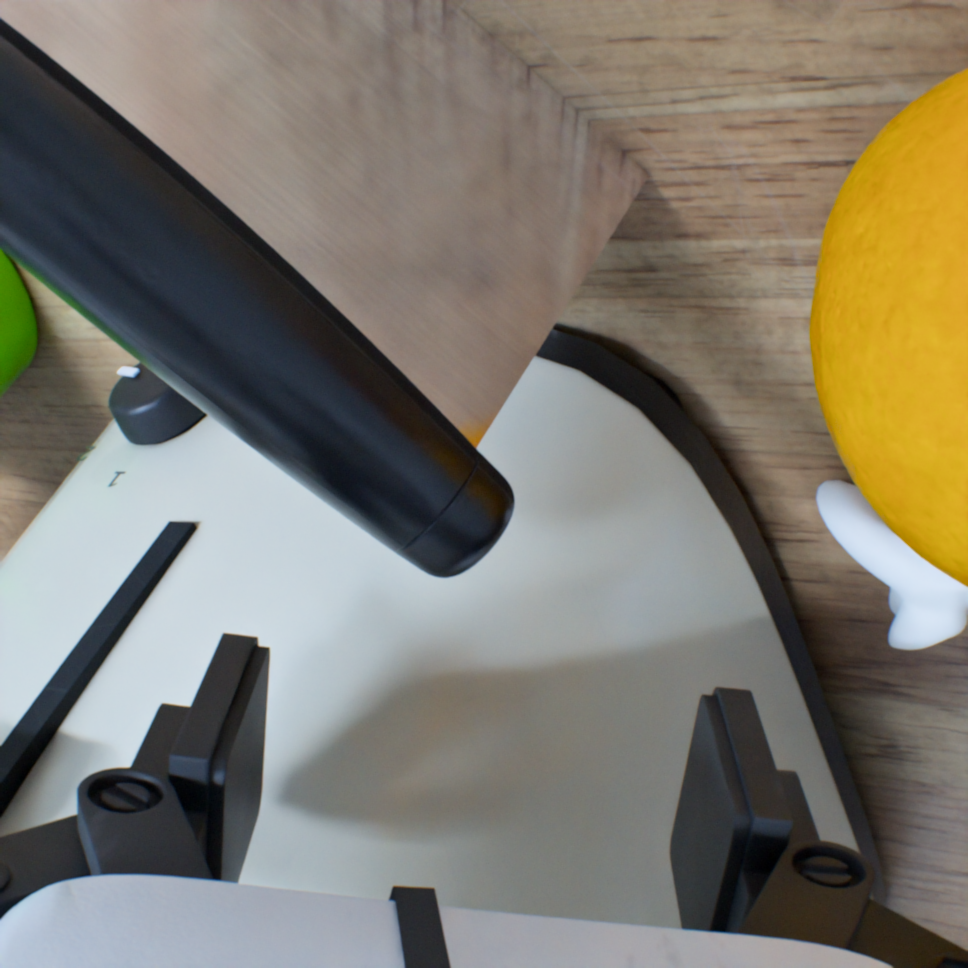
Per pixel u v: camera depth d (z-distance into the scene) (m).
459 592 0.253
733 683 0.300
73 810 0.237
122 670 0.259
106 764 0.242
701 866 0.193
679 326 0.288
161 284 0.190
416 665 0.243
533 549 0.262
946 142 0.174
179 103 0.214
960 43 0.216
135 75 0.212
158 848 0.158
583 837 0.255
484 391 0.224
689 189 0.262
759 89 0.240
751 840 0.175
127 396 0.314
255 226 0.213
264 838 0.223
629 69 0.249
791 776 0.201
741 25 0.232
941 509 0.178
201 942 0.131
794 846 0.173
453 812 0.235
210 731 0.181
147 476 0.307
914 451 0.176
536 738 0.249
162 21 0.218
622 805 0.265
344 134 0.229
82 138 0.188
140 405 0.308
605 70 0.251
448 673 0.244
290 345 0.195
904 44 0.221
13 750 0.249
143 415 0.309
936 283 0.168
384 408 0.200
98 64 0.209
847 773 0.360
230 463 0.296
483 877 0.235
